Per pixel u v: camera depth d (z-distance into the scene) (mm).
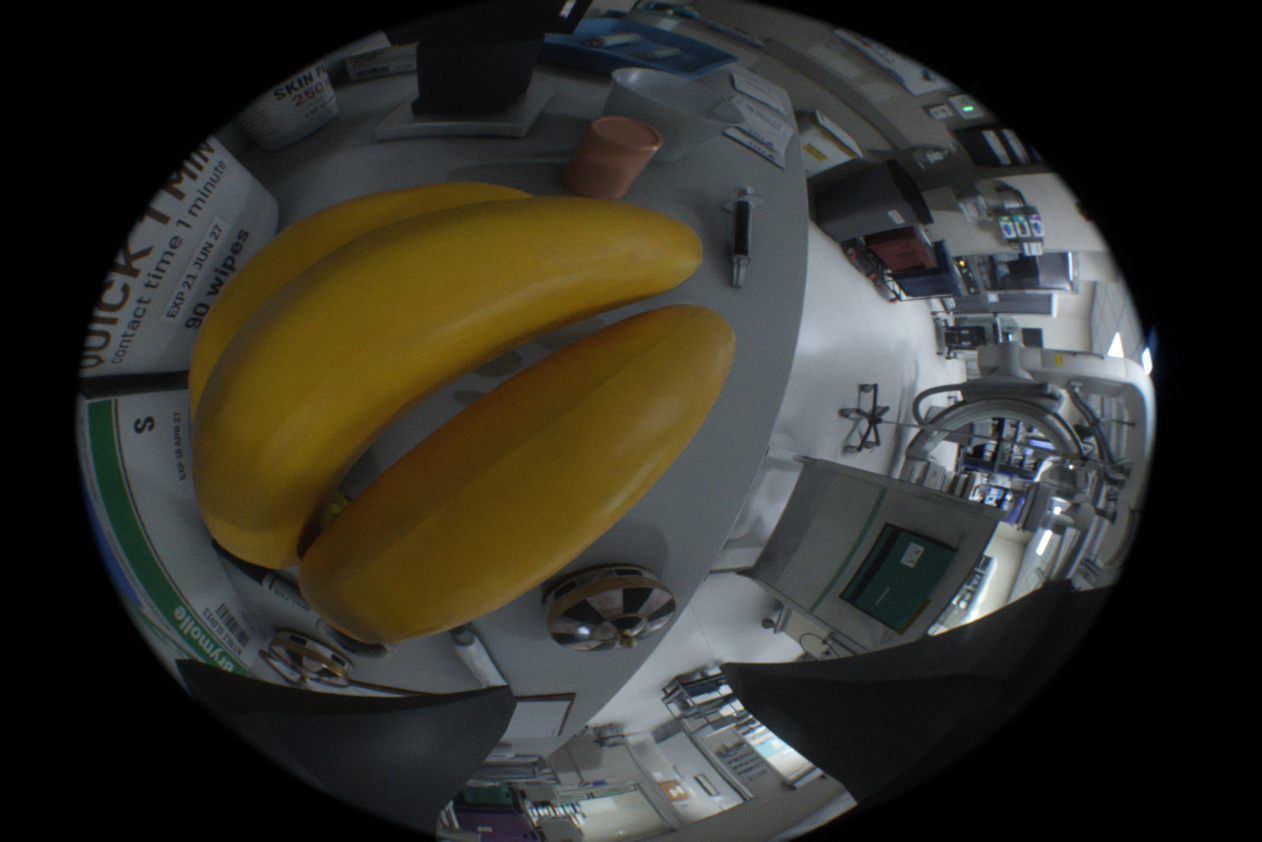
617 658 167
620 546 144
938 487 1518
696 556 163
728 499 161
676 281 63
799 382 1379
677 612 172
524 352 113
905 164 558
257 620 67
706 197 123
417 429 104
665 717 2097
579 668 158
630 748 1487
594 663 161
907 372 1922
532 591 133
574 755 1284
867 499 891
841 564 876
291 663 56
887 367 1743
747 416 154
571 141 92
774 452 1168
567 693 164
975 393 1262
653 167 109
